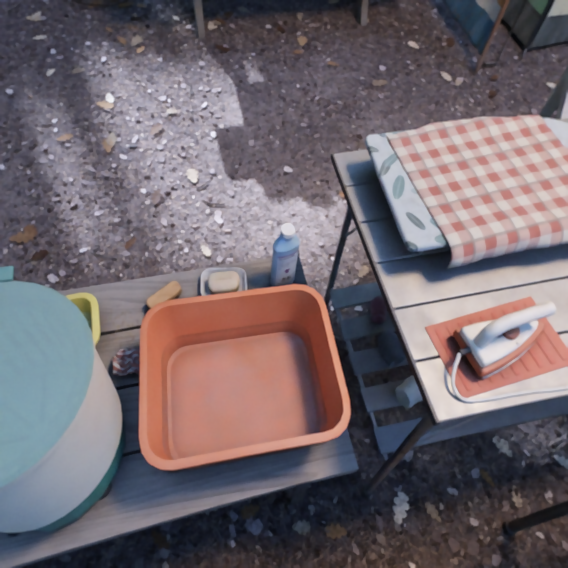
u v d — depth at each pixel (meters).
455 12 2.635
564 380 0.795
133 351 1.090
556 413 1.238
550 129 1.012
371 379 1.555
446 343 0.815
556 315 0.863
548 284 0.899
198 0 2.468
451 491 1.387
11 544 0.892
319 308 1.014
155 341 1.002
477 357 0.761
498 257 0.927
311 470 0.984
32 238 1.783
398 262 0.908
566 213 0.882
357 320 1.349
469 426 1.203
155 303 1.137
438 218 0.863
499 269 0.912
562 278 0.916
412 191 0.902
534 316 0.739
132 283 1.204
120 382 1.063
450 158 0.953
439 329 0.830
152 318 0.977
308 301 1.045
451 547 1.312
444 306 0.859
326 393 0.986
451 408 0.756
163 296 1.149
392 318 0.849
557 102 1.677
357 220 0.961
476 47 2.518
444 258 0.919
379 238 0.938
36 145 2.046
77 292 1.181
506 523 1.334
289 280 1.208
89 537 0.902
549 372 0.801
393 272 0.894
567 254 0.940
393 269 0.898
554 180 0.929
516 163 0.952
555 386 0.788
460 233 0.841
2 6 2.561
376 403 1.219
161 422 0.955
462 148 0.971
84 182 1.951
